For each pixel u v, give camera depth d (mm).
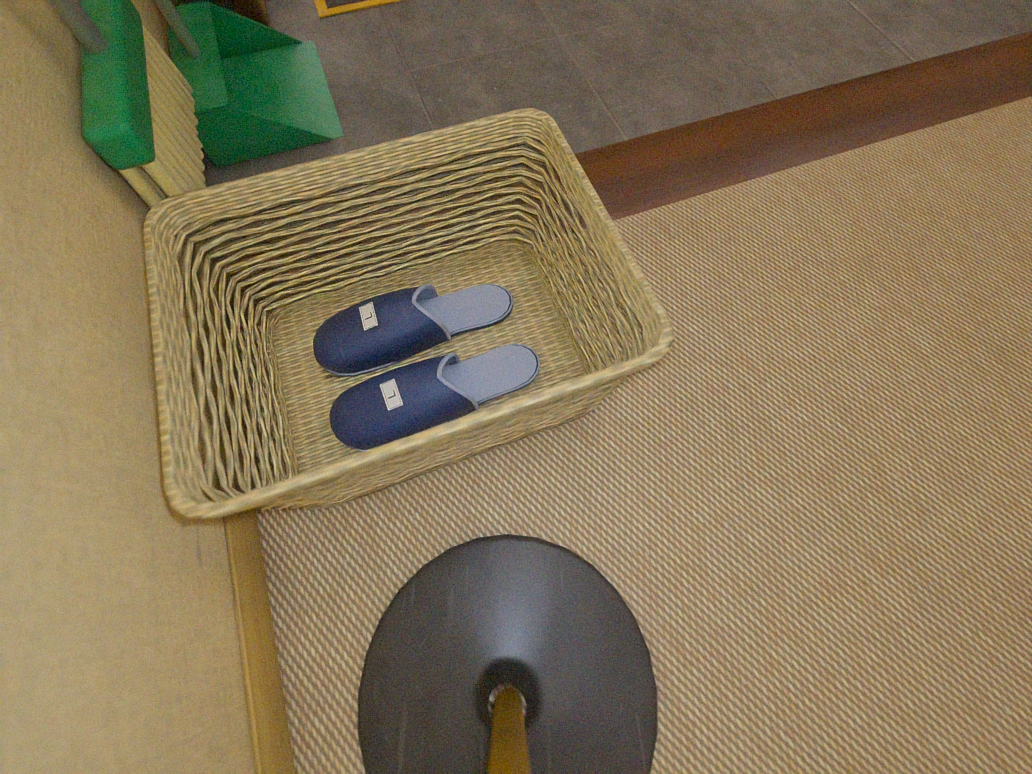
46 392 306
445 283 630
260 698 411
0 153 335
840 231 680
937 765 432
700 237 674
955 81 806
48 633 254
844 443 554
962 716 447
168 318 398
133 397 388
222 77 668
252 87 789
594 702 430
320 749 433
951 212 696
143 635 317
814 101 783
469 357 587
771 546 507
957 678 460
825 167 730
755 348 603
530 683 419
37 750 230
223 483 386
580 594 469
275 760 402
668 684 456
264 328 574
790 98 790
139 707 295
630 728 426
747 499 527
